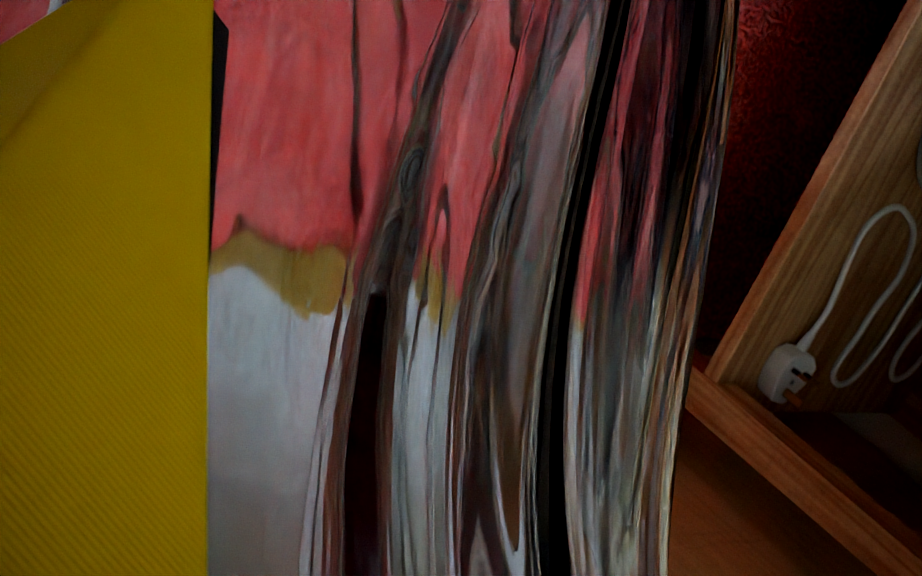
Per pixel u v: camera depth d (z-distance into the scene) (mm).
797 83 2030
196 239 60
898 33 1745
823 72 2047
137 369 50
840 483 1771
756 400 1919
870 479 2085
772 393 1885
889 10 2058
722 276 2138
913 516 2045
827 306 1884
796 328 1891
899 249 1927
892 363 2036
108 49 62
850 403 2035
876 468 2122
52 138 53
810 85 2046
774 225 2145
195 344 55
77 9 74
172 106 66
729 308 2180
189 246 59
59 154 53
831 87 2070
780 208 2134
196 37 74
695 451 1944
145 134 61
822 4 1983
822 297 1889
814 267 1851
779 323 1868
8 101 58
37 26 78
